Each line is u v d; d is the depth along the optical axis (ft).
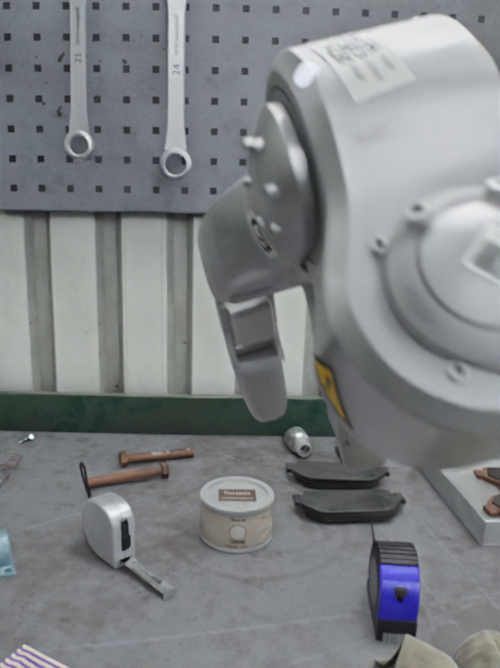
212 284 0.796
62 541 2.024
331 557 1.966
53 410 2.889
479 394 0.334
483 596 1.771
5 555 1.854
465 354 0.330
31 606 1.699
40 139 2.589
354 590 1.801
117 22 2.483
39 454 2.676
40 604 1.709
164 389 2.952
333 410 0.458
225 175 2.632
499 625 1.646
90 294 2.841
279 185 0.437
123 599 1.743
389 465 2.613
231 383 2.948
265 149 0.443
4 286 2.828
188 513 2.222
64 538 2.042
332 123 0.387
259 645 1.573
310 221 0.438
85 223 2.764
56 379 2.943
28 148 2.597
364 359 0.354
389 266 0.354
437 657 1.192
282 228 0.466
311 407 2.897
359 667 1.499
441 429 0.344
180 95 2.452
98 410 2.891
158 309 2.857
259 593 1.783
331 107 0.389
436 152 0.389
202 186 2.642
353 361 0.358
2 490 2.350
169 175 2.504
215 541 1.997
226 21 2.486
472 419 0.335
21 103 2.554
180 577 1.851
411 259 0.347
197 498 2.332
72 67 2.410
